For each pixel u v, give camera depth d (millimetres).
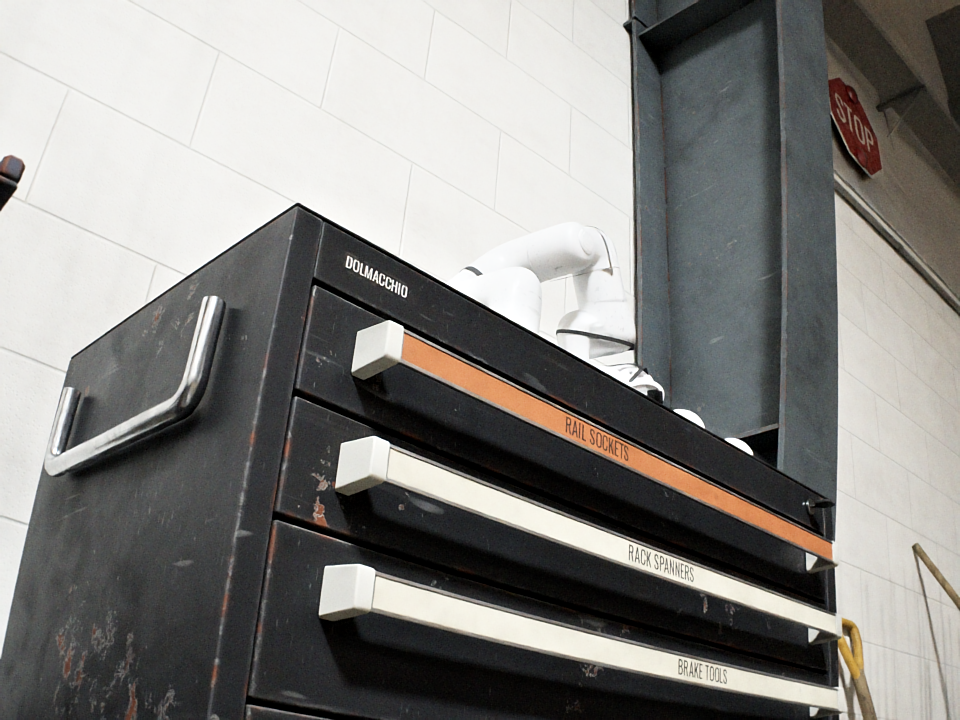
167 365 819
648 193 2173
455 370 767
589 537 828
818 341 1789
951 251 4511
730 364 1904
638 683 885
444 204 1744
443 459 786
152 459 770
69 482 903
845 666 2294
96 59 1312
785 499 1197
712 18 2299
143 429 759
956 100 5479
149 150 1337
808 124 1967
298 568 656
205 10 1481
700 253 2076
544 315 1849
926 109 4334
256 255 766
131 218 1286
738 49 2214
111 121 1304
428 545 748
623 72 2355
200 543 657
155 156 1342
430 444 782
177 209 1344
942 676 2720
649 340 1997
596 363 1918
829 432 1751
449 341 831
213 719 574
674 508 1007
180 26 1437
